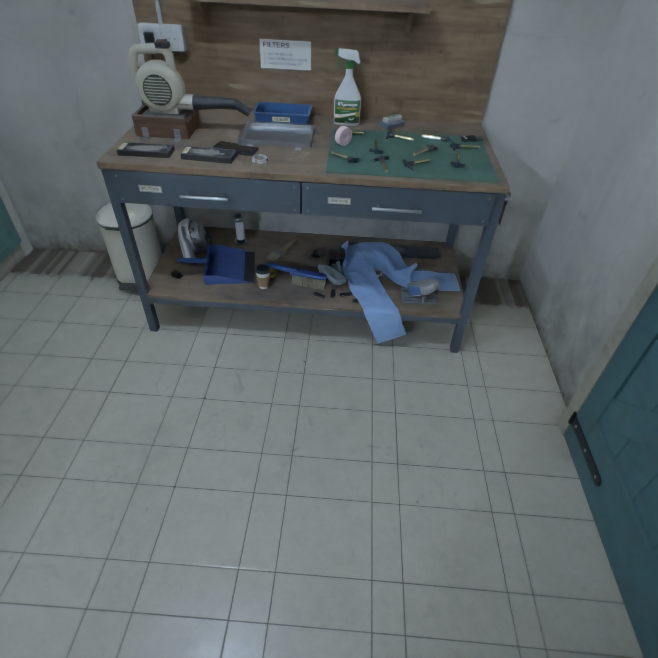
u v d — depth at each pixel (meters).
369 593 1.469
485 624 1.419
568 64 1.965
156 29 1.929
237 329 2.320
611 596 1.489
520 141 2.181
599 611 1.457
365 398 2.030
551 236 2.303
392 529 1.618
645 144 1.617
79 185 2.480
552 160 2.230
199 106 1.861
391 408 1.996
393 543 1.583
